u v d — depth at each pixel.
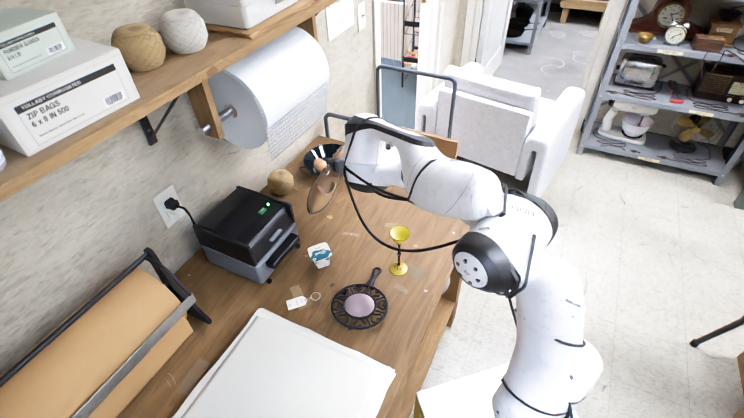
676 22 2.430
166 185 1.158
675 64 2.800
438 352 1.995
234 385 0.967
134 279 0.968
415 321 1.112
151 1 0.970
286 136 1.613
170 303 0.984
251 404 0.934
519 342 0.759
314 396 0.943
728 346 1.969
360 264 1.262
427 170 0.773
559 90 3.856
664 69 2.846
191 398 0.950
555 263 0.683
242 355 1.022
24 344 0.928
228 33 0.954
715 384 1.841
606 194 2.782
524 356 0.752
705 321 2.069
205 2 0.973
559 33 4.864
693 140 3.035
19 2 0.748
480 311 2.153
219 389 0.962
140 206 1.101
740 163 2.977
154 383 1.011
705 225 2.545
